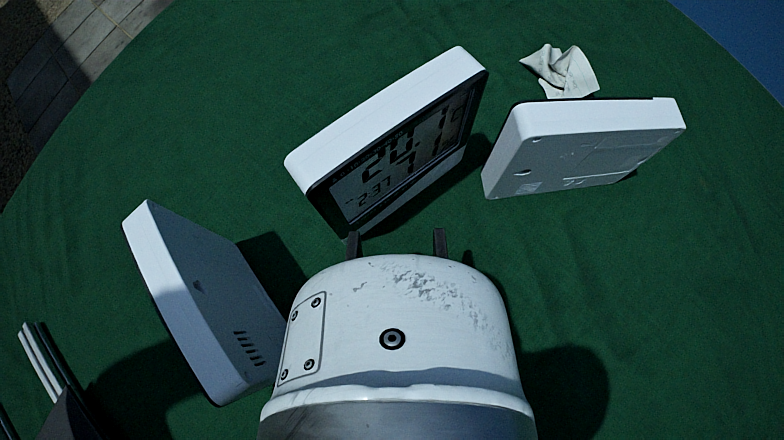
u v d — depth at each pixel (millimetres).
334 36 297
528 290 240
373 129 151
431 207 256
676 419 208
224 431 220
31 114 1410
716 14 274
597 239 247
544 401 221
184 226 177
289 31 301
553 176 223
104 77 304
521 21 298
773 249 237
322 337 98
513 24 297
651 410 212
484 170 244
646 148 190
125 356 233
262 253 252
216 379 127
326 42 295
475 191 258
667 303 232
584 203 254
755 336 219
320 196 155
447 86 155
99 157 278
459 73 157
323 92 282
